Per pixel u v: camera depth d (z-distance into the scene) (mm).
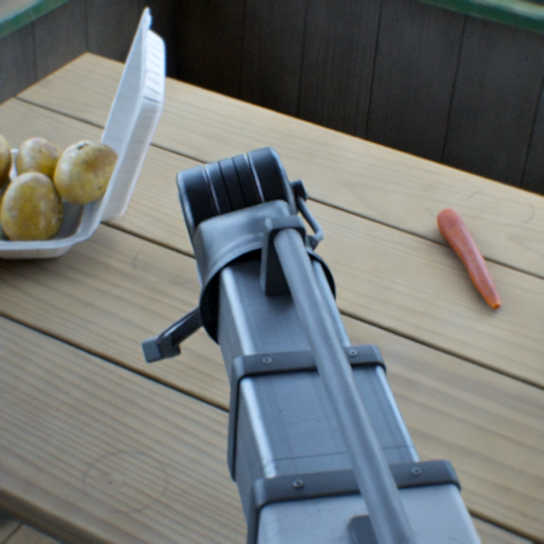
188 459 1094
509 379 1212
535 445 1136
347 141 1580
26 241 1305
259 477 579
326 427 587
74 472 1072
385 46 2037
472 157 2062
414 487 547
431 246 1394
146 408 1145
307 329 596
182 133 1570
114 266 1325
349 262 1358
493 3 1875
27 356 1195
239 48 2185
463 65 1984
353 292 1313
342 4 2037
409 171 1528
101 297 1279
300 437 580
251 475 601
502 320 1289
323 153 1551
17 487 1054
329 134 1592
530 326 1284
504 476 1101
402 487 545
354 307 1292
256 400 600
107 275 1311
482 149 2045
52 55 1912
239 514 1044
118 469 1078
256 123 1604
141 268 1325
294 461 567
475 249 1355
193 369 1195
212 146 1548
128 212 1413
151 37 1320
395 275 1344
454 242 1374
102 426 1121
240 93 2239
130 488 1061
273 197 776
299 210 798
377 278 1337
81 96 1635
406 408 1167
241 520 1038
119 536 1016
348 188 1486
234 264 705
